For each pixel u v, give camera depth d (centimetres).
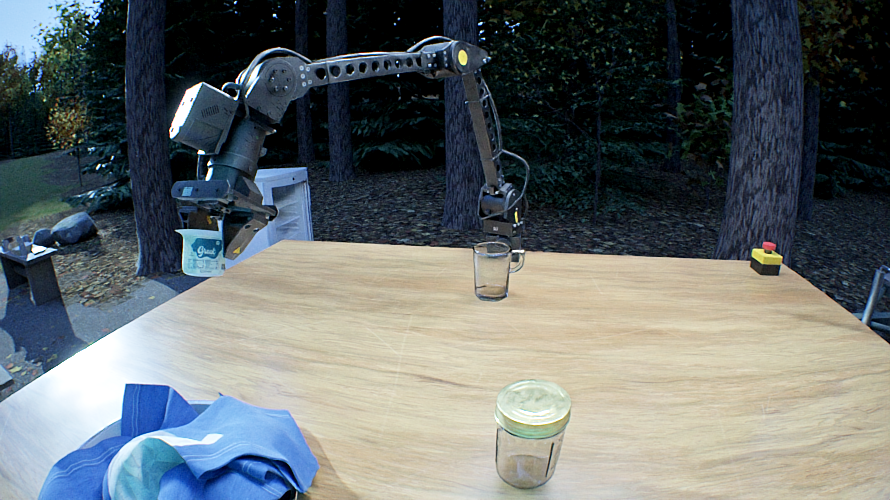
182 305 76.8
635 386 50.4
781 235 198.0
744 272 88.0
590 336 64.9
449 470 38.6
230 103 39.9
